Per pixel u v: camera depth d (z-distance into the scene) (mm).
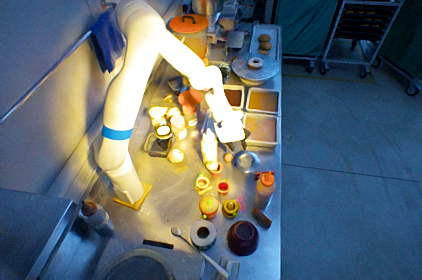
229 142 1047
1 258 426
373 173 2140
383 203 1964
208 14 1432
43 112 715
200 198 1037
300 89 2869
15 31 604
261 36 1801
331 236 1809
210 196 963
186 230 952
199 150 1197
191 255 768
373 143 2348
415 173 2133
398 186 2057
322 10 2515
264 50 1678
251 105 1357
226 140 1008
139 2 558
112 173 868
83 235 944
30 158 690
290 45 2841
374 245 1764
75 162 827
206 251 903
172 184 1081
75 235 897
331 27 2906
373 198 1992
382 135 2409
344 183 2083
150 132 1276
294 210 1940
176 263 754
